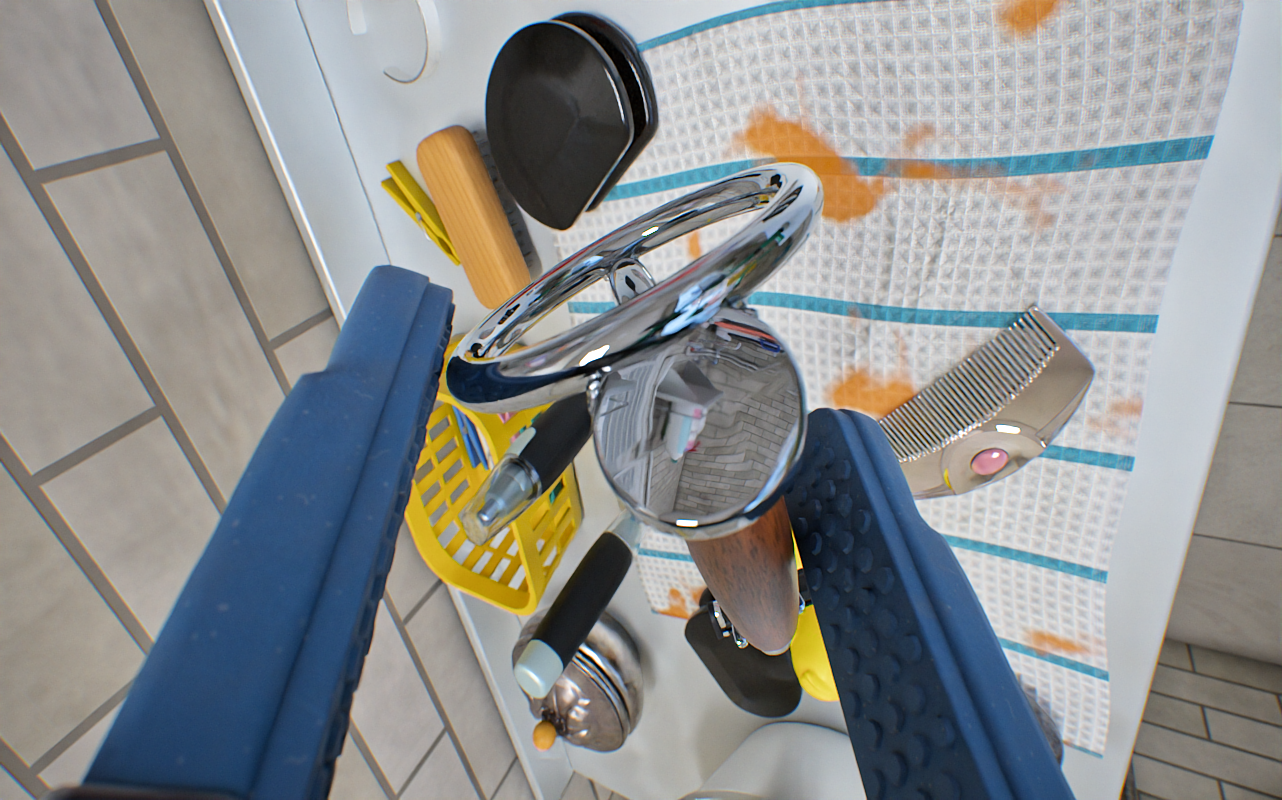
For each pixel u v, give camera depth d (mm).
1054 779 63
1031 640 331
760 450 54
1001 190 244
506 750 631
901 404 307
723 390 57
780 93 267
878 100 250
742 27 262
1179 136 211
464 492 505
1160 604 291
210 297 364
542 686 333
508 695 604
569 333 63
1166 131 212
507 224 355
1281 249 870
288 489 51
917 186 258
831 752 428
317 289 421
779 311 316
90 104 310
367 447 57
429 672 533
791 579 97
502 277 354
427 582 524
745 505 52
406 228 428
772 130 276
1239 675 1130
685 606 466
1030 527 302
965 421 291
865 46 243
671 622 489
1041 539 302
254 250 383
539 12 307
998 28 221
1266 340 925
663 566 457
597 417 59
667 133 300
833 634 84
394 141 395
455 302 439
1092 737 341
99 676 329
